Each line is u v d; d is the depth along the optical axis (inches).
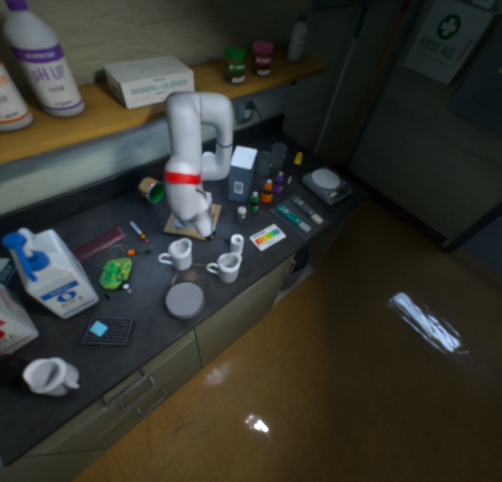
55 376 27.55
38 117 26.13
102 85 31.28
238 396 59.14
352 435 57.40
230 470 51.60
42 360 25.10
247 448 53.89
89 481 48.51
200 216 30.40
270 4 40.16
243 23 39.21
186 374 50.31
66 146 25.86
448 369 68.54
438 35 65.11
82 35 28.25
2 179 31.89
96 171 38.88
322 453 54.91
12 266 33.46
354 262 85.54
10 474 27.19
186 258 35.13
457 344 72.96
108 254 36.94
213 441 53.90
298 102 60.21
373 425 59.00
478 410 63.61
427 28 66.00
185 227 40.37
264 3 39.42
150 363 33.26
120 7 28.83
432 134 80.21
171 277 36.03
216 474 51.02
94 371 28.38
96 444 40.64
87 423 32.23
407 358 68.91
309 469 53.14
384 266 86.06
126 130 28.75
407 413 61.28
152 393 43.04
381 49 69.19
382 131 90.71
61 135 24.95
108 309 32.44
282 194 48.66
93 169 38.38
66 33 27.36
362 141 97.82
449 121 75.64
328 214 47.02
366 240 91.89
